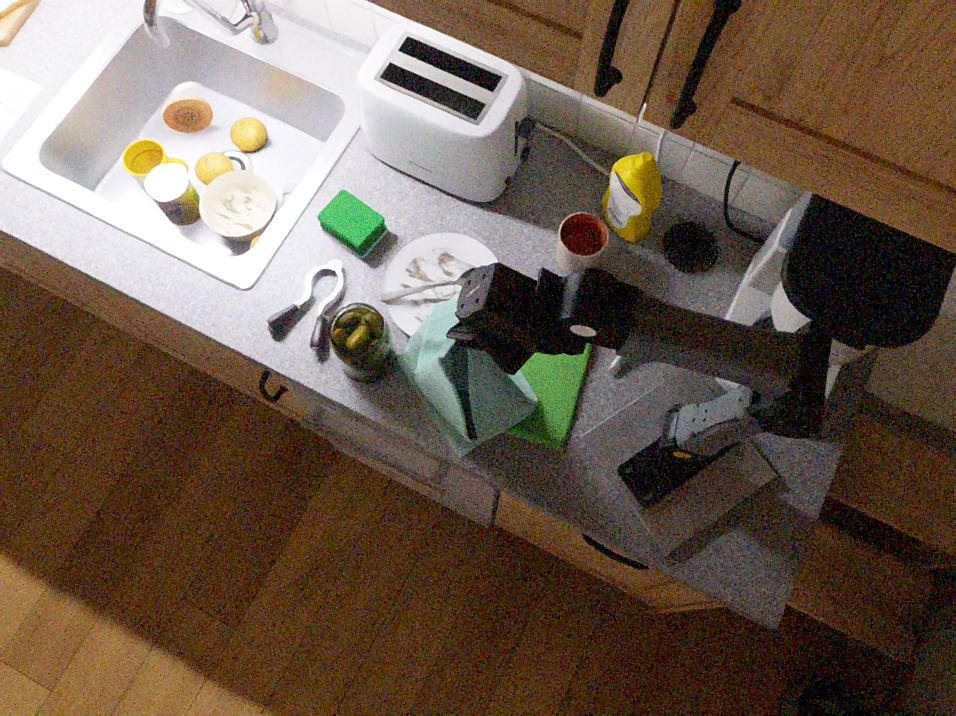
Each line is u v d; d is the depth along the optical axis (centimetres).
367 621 200.2
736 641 199.7
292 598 201.9
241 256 133.0
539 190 138.1
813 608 178.6
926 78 59.6
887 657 198.9
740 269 133.5
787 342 78.4
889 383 165.5
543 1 71.4
